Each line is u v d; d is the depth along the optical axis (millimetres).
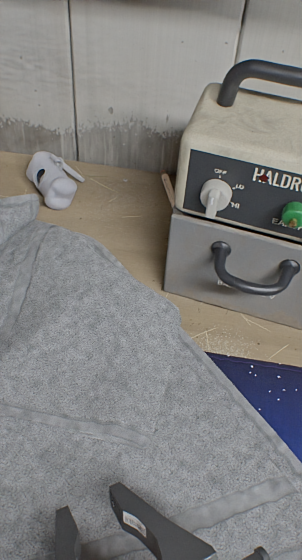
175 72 673
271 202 502
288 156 471
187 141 487
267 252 548
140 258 679
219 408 529
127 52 664
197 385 546
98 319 574
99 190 756
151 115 723
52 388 542
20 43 678
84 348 559
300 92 667
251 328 619
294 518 466
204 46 643
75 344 560
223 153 482
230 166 488
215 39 635
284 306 596
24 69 703
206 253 576
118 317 577
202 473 493
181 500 487
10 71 708
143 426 511
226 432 513
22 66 700
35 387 542
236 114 506
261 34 623
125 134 752
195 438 512
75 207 732
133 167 792
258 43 631
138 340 568
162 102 707
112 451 514
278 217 512
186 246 578
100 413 522
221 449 505
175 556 358
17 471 500
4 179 762
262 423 540
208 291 618
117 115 732
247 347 603
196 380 550
